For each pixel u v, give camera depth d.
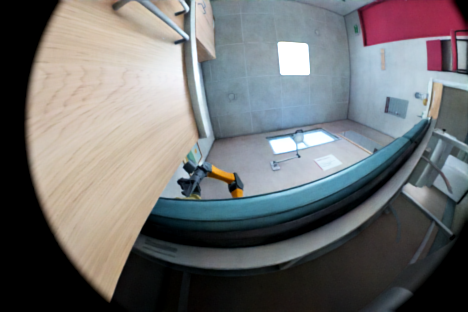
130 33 0.066
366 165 0.178
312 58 1.799
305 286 0.184
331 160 1.117
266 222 0.127
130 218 0.050
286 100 1.992
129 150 0.079
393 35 0.757
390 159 0.166
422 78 0.522
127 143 0.078
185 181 0.393
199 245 0.107
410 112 0.816
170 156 0.158
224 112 1.904
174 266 0.220
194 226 0.116
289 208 0.140
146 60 0.107
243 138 1.963
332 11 1.472
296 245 0.107
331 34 1.663
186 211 0.135
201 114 0.289
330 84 2.010
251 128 2.067
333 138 1.671
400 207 0.324
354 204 0.132
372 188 0.130
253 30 1.527
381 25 0.876
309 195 0.155
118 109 0.069
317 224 0.123
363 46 1.415
